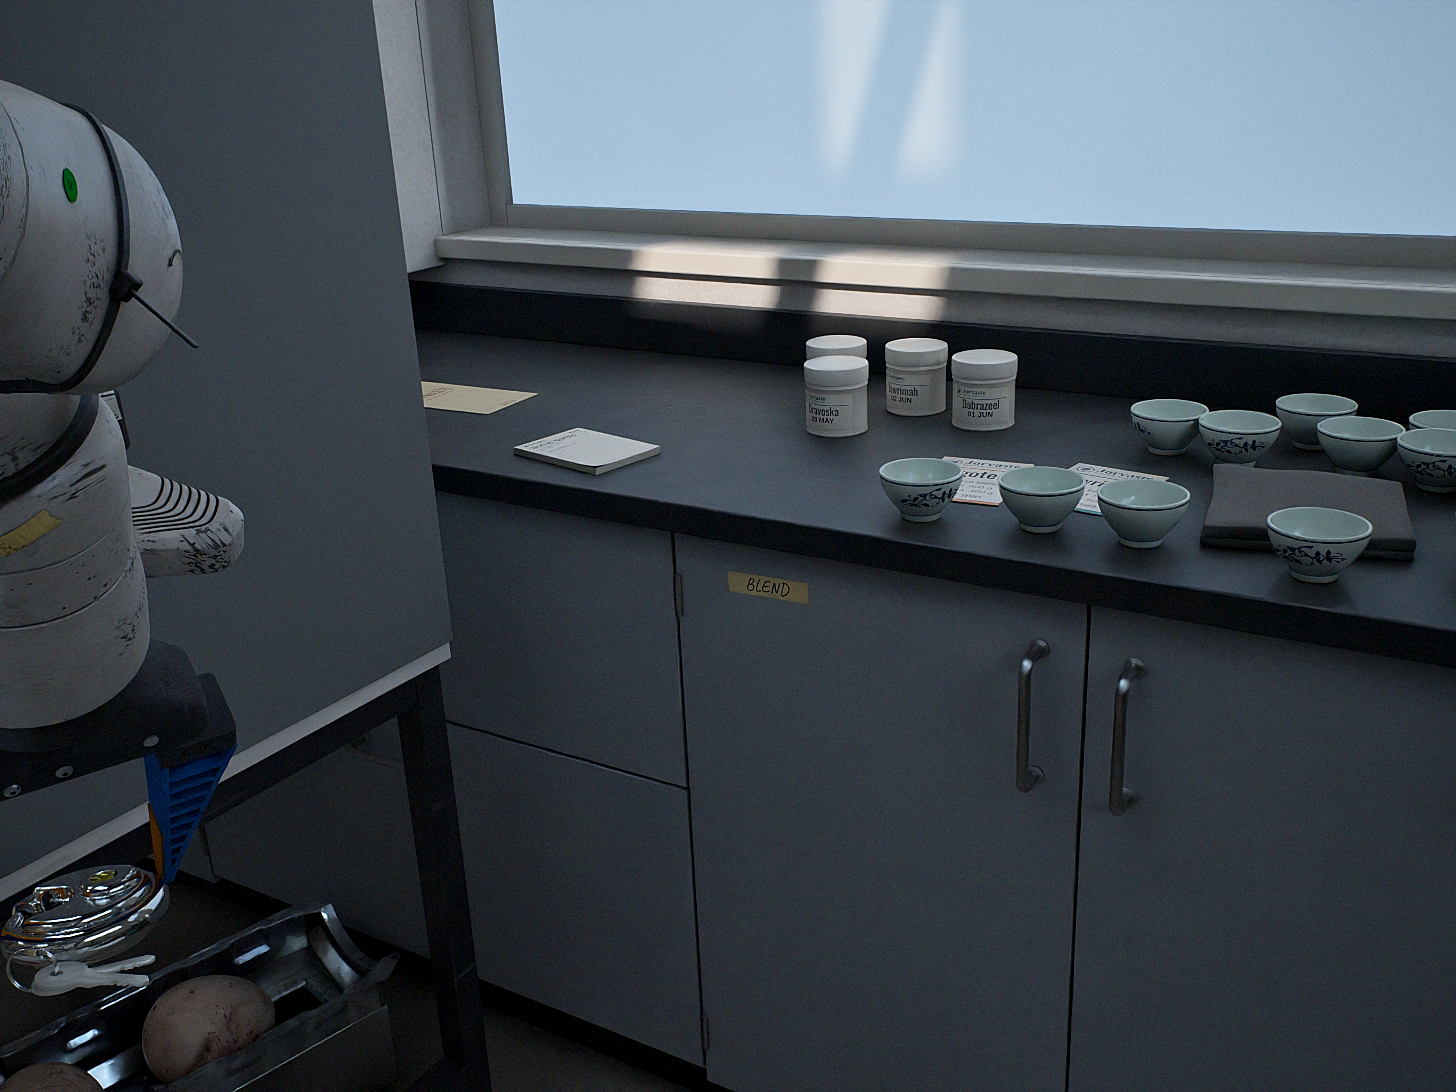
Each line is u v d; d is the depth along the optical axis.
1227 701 1.309
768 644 1.570
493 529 1.737
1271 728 1.295
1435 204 1.746
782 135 2.176
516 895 1.942
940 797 1.515
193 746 0.576
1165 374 1.823
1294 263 1.825
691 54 2.213
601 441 1.749
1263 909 1.359
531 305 2.336
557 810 1.842
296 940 2.108
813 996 1.709
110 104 1.134
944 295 1.969
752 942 1.733
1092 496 1.499
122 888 0.627
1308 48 1.763
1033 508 1.380
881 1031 1.669
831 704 1.551
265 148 1.261
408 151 2.318
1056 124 1.953
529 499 1.656
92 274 0.345
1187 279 1.770
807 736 1.583
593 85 2.326
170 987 1.991
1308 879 1.325
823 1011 1.708
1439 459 1.433
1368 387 1.701
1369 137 1.760
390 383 1.429
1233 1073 1.436
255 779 1.387
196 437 1.249
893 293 2.009
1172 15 1.832
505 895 1.955
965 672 1.447
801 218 2.182
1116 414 1.791
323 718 1.434
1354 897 1.307
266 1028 1.915
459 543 1.776
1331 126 1.778
